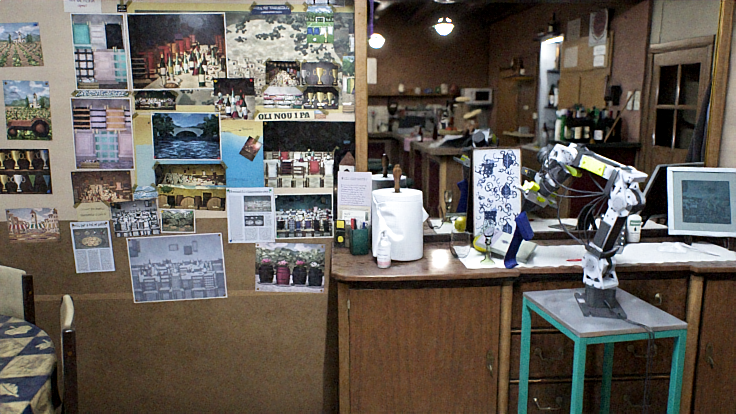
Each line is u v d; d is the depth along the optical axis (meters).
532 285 2.172
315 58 2.439
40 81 2.390
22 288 2.186
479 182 2.481
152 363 2.638
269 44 2.418
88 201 2.489
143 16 2.368
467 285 2.113
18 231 2.494
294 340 2.659
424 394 2.177
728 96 2.574
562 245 2.464
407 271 2.109
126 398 2.661
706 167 2.565
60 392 2.637
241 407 2.703
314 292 2.622
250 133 2.478
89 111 2.422
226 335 2.635
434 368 2.161
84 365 2.621
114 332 2.601
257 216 2.544
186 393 2.674
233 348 2.648
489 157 2.483
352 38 2.432
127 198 2.495
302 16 2.405
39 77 2.388
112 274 2.553
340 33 2.427
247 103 2.453
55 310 2.567
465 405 2.199
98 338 2.602
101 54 2.384
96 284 2.557
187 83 2.425
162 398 2.671
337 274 2.089
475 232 2.483
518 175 2.492
